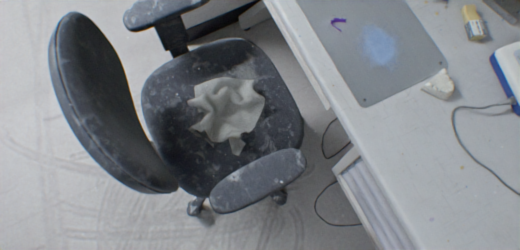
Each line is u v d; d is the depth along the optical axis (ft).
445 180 2.680
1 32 6.046
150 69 5.903
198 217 5.250
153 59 5.955
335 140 5.612
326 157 5.359
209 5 5.496
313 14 3.055
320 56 2.954
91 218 5.226
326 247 5.161
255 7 5.810
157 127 3.770
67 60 2.442
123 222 5.217
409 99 2.858
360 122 2.797
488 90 2.890
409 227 2.593
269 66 4.022
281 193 5.032
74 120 2.335
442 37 3.019
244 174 2.948
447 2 3.116
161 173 2.597
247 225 5.229
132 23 3.376
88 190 5.338
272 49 6.045
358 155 3.288
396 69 2.921
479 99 2.867
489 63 2.958
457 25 3.054
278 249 5.143
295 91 5.836
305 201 5.338
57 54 2.464
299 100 5.792
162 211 5.267
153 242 5.145
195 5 3.446
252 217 5.261
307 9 3.068
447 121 2.811
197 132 3.743
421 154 2.733
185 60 3.997
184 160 3.668
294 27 3.027
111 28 6.104
